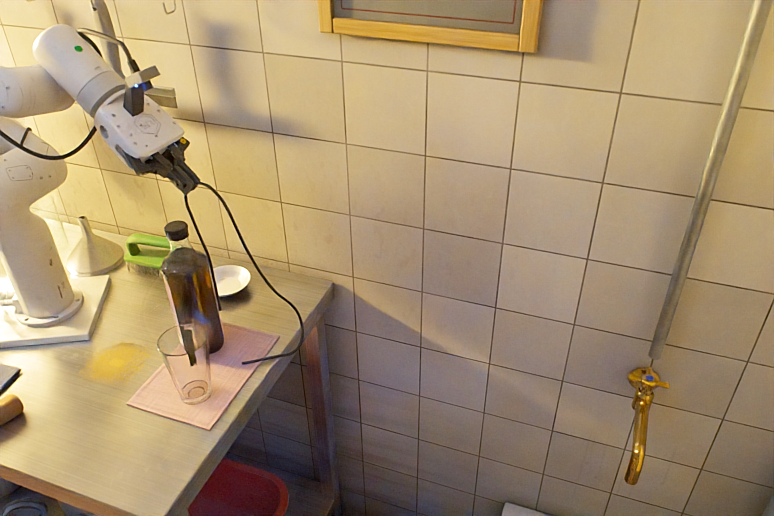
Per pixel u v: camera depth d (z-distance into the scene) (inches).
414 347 54.77
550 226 43.93
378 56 41.47
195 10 44.23
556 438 54.88
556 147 40.69
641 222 41.47
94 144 54.71
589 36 36.40
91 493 37.15
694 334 44.65
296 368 61.82
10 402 41.16
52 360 46.18
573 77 37.96
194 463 38.83
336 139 46.04
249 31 43.69
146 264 53.69
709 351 44.98
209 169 51.76
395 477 65.99
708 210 39.51
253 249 55.01
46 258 46.50
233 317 49.95
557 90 38.70
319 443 62.47
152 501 36.70
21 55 52.03
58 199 60.33
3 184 42.34
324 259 52.80
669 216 40.60
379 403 60.41
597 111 38.56
